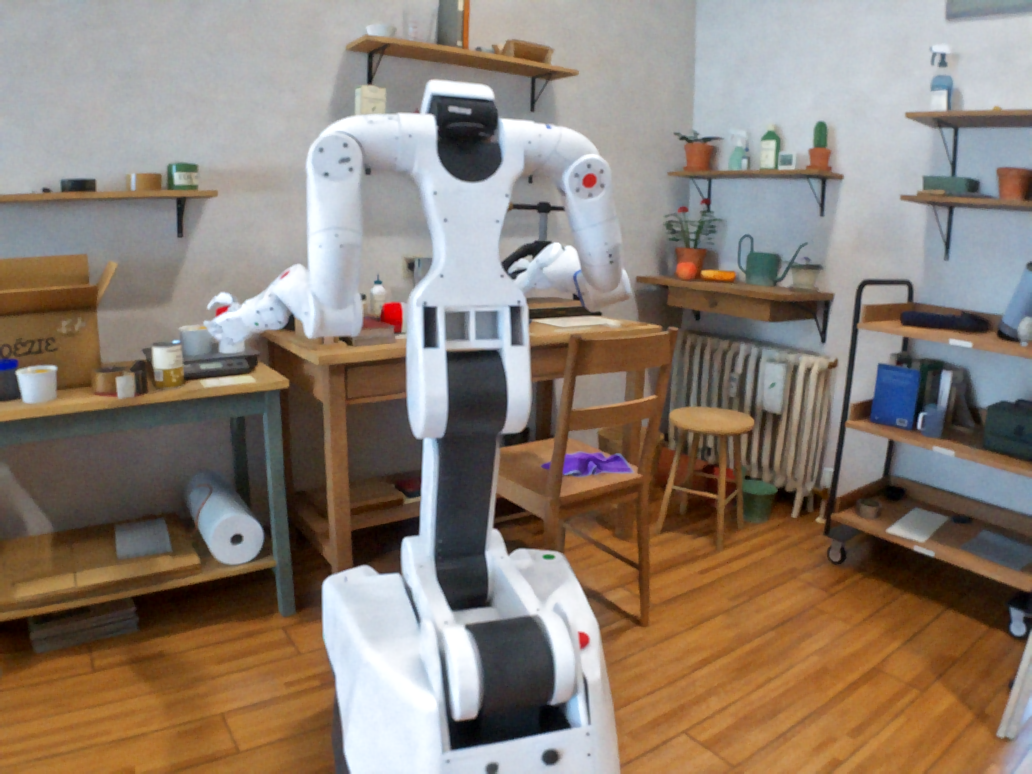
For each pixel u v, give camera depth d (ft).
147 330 6.727
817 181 8.892
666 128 10.180
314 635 6.188
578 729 3.705
